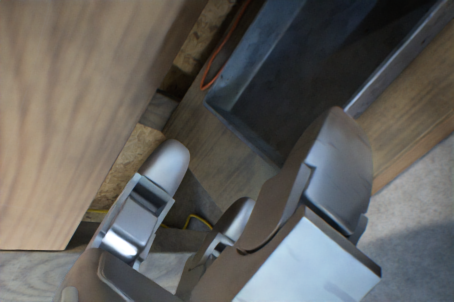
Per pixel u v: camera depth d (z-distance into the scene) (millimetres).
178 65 824
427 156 616
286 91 605
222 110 676
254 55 624
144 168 169
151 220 158
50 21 123
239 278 76
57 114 154
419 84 461
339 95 537
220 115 627
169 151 171
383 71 446
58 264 254
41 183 183
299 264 71
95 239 148
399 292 645
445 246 595
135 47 144
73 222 221
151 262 321
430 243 611
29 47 126
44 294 281
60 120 157
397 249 649
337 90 539
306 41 578
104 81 151
